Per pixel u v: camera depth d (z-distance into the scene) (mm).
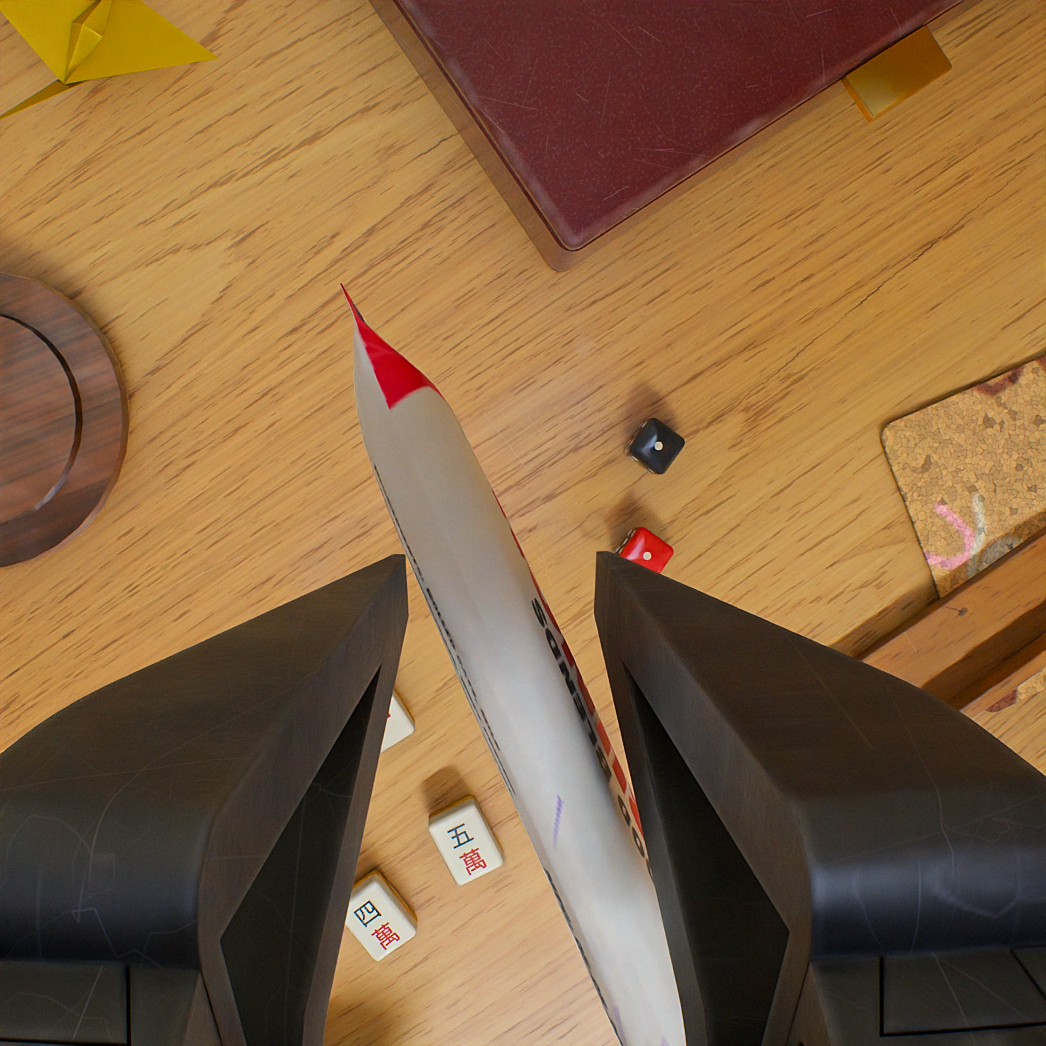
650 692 116
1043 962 70
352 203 413
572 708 126
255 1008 100
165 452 413
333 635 110
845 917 70
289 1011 100
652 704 115
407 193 414
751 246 423
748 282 424
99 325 410
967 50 425
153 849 71
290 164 411
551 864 126
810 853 71
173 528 415
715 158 373
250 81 409
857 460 430
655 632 112
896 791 74
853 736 83
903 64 374
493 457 421
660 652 110
